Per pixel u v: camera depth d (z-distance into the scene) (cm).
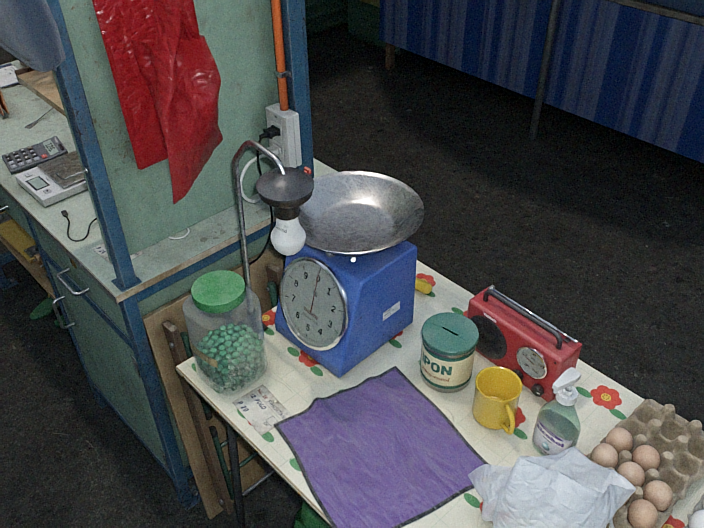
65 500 194.6
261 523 188.2
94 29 116.2
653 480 112.6
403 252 132.2
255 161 155.1
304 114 148.6
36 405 220.9
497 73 353.2
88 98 121.1
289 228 114.6
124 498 194.8
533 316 126.5
